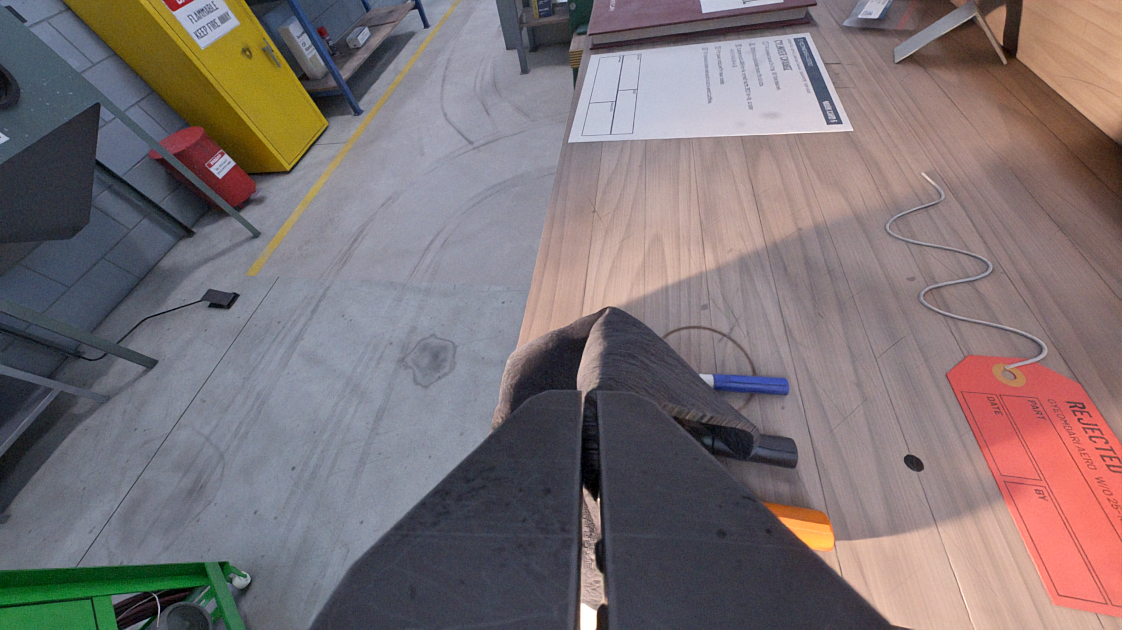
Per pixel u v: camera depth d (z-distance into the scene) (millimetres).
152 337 1821
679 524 58
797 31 467
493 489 68
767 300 262
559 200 364
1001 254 250
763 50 454
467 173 2139
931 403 208
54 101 1376
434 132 2484
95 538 1284
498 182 2036
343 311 1688
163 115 2182
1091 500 173
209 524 1237
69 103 1413
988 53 374
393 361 1480
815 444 206
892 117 346
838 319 245
